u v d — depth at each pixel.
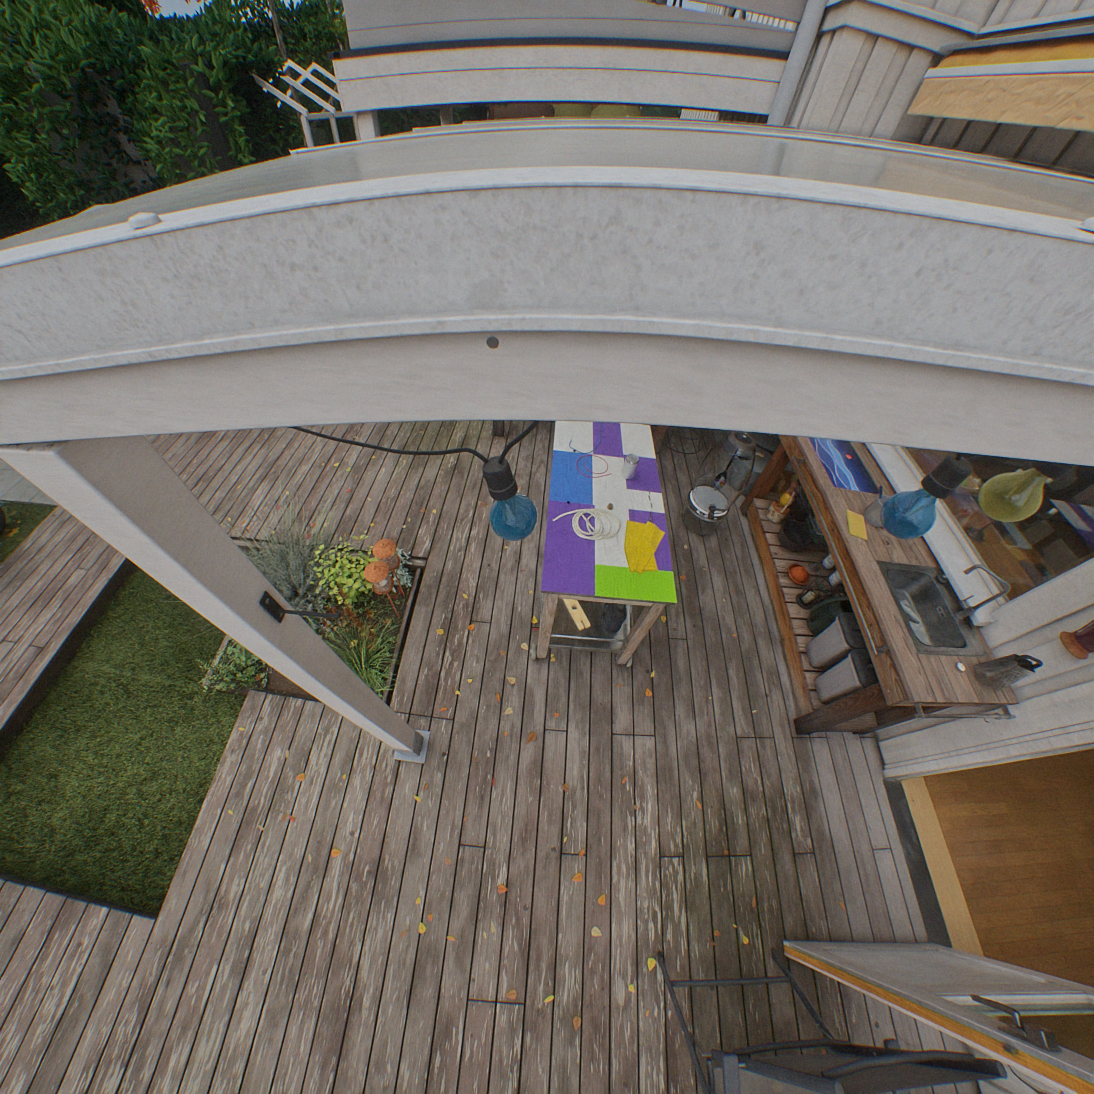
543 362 0.237
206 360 0.238
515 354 0.234
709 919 1.571
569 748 2.013
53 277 0.185
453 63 2.059
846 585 1.839
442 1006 1.333
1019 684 1.372
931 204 0.161
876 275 0.171
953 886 1.646
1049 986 0.981
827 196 0.150
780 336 0.195
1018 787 1.943
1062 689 1.220
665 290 0.192
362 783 1.817
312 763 1.841
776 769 1.988
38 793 1.647
